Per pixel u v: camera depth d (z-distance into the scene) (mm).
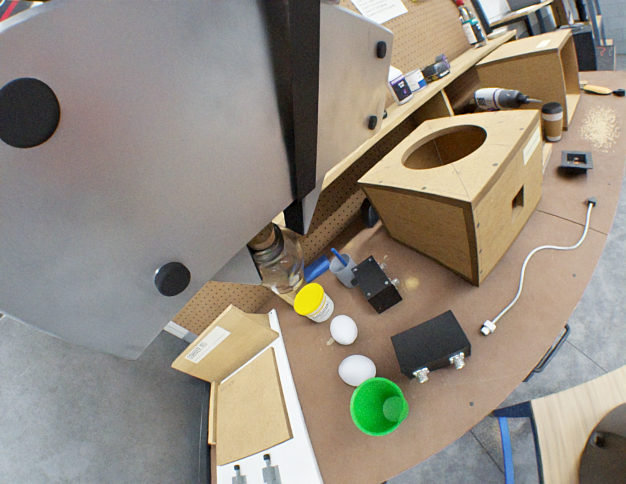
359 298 500
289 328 611
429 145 434
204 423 576
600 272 377
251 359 615
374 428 218
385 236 577
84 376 359
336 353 438
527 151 184
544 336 168
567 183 212
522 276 237
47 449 148
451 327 241
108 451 269
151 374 564
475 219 207
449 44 469
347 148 60
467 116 291
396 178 340
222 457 381
